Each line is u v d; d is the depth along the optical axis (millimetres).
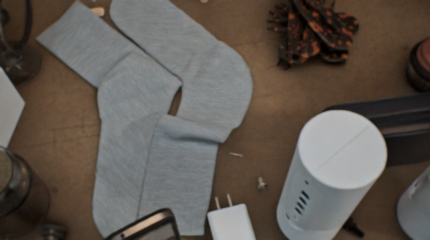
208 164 553
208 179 543
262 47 624
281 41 628
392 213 526
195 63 612
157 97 589
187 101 587
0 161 460
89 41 630
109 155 559
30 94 602
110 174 550
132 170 552
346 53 603
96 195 540
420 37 625
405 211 500
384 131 480
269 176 548
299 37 600
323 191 378
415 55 568
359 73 604
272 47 624
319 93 593
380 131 480
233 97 589
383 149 377
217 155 560
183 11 653
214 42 625
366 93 591
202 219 518
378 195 535
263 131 572
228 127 546
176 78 586
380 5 649
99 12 643
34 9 660
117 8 653
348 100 588
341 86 596
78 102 595
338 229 483
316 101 588
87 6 660
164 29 636
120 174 550
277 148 562
